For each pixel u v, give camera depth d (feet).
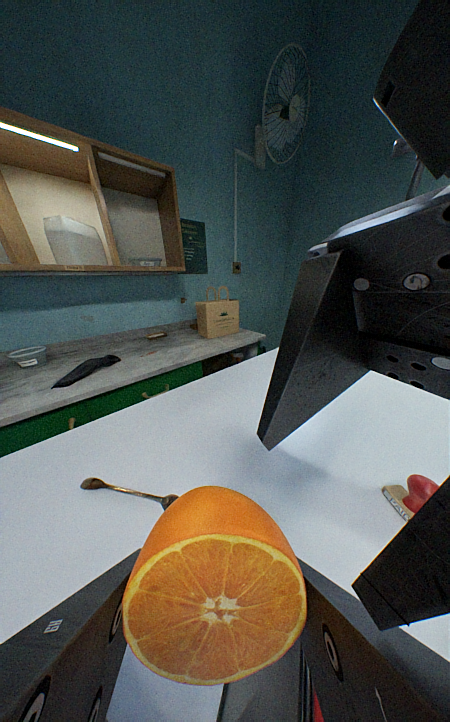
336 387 0.280
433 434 1.074
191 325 3.946
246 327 5.336
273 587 0.186
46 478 0.938
